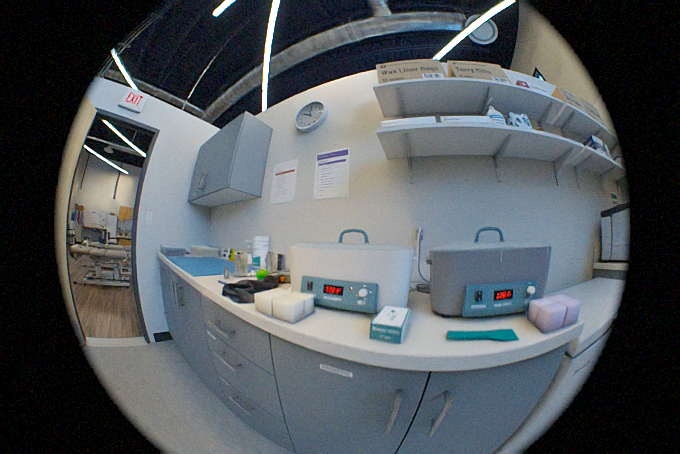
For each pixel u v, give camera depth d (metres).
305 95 1.247
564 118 0.299
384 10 1.105
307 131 1.162
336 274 0.446
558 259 0.440
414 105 0.785
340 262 0.443
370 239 0.909
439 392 0.204
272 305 0.356
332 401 0.285
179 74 2.307
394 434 0.209
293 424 0.317
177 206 1.247
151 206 0.971
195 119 1.285
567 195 0.420
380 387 0.253
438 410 0.192
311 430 0.291
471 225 0.710
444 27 1.095
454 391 0.192
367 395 0.259
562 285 0.395
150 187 0.945
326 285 0.440
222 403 0.548
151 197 0.965
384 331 0.274
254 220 1.282
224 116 4.776
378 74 0.705
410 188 0.852
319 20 2.019
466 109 0.705
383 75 0.693
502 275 0.283
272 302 0.355
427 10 0.931
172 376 0.529
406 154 0.824
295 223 1.111
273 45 2.550
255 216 1.282
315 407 0.298
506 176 0.638
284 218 1.154
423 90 0.660
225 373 0.467
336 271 0.446
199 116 2.965
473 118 0.531
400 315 0.312
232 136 1.063
